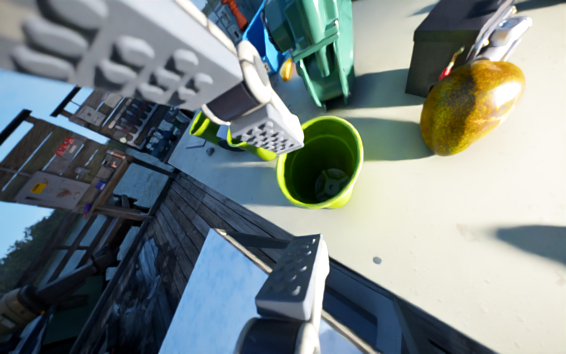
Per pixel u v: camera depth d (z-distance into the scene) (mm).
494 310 133
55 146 1952
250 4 2645
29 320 2495
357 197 234
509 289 134
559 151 148
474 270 148
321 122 199
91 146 2185
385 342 559
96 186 2262
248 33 582
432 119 174
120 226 4059
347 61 237
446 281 154
